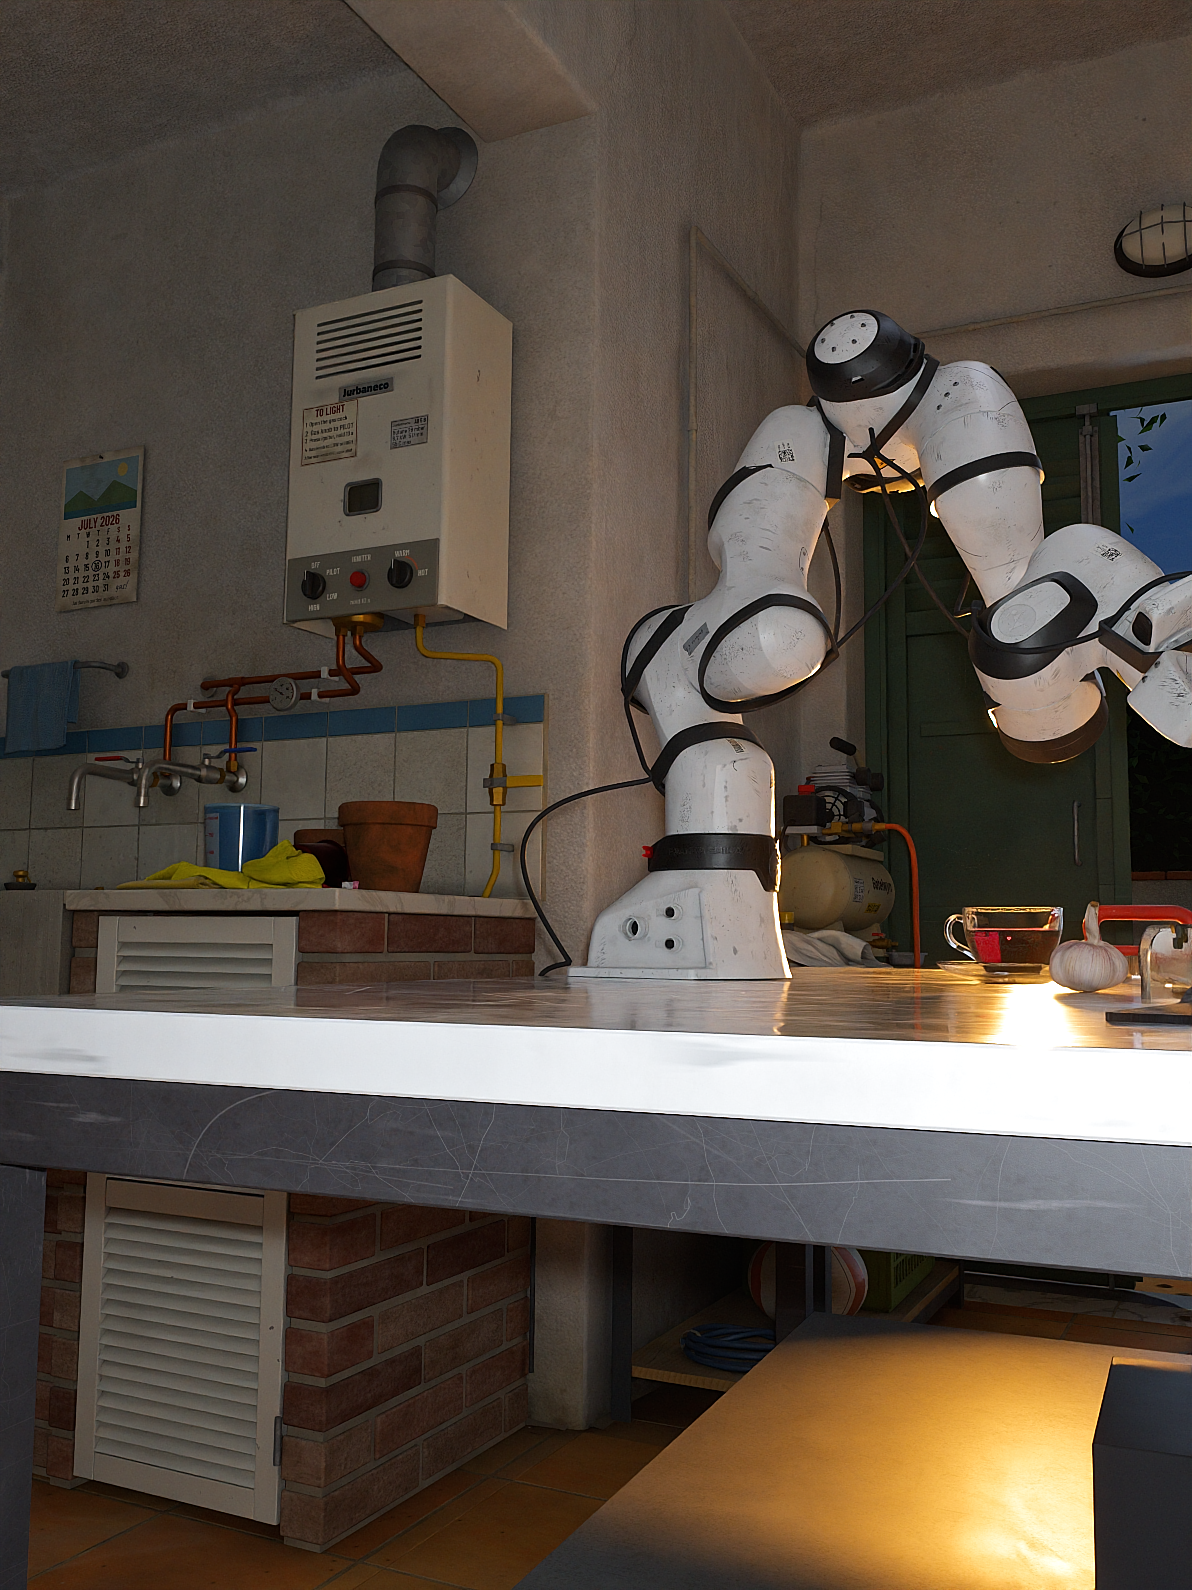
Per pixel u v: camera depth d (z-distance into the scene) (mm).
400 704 2517
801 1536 1288
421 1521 1882
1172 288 3087
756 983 1210
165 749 2726
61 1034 661
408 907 1993
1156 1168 474
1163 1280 3289
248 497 2750
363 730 2545
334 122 2748
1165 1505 1118
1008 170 3309
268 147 2821
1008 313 3276
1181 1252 468
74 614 2928
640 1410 2338
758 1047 524
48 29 2566
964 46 3207
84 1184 2012
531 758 2382
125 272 2968
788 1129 526
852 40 3191
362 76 2695
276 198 2797
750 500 1436
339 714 2573
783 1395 1693
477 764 2429
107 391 2955
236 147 2859
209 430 2814
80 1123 664
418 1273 1990
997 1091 488
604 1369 2311
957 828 3427
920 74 3313
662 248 2723
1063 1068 480
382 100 2697
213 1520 1872
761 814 1371
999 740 3403
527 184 2527
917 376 1407
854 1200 514
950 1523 1320
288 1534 1794
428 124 2643
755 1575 1207
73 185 3066
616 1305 2304
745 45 3194
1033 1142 491
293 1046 608
